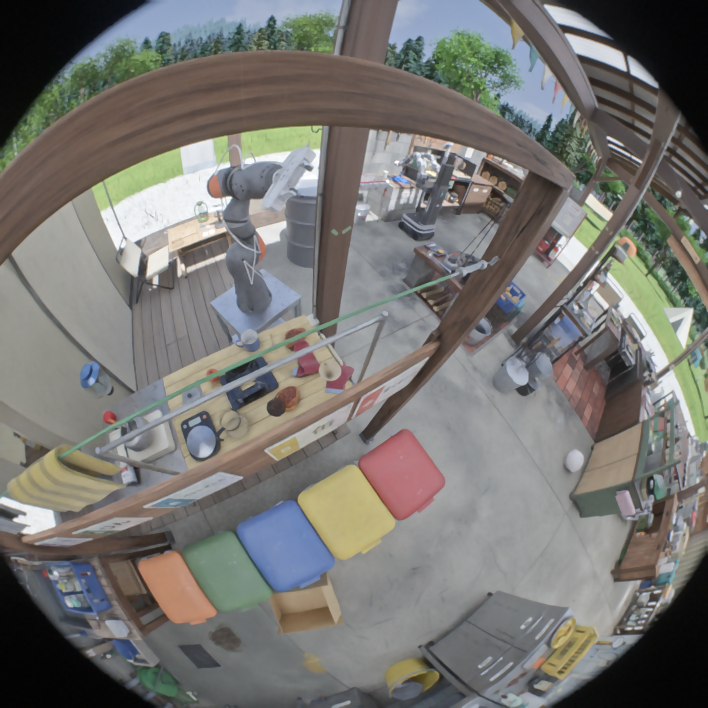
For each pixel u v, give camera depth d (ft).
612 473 3.960
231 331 6.624
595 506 4.083
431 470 3.663
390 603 3.515
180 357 5.940
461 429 6.064
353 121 0.248
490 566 4.035
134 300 6.675
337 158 2.063
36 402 1.351
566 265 14.138
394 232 10.791
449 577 3.913
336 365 3.168
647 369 5.492
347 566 3.978
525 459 5.740
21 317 1.210
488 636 2.042
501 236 1.237
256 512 4.350
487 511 4.886
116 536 2.939
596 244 4.178
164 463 2.542
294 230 7.324
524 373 6.291
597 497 4.036
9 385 0.816
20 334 1.177
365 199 11.504
